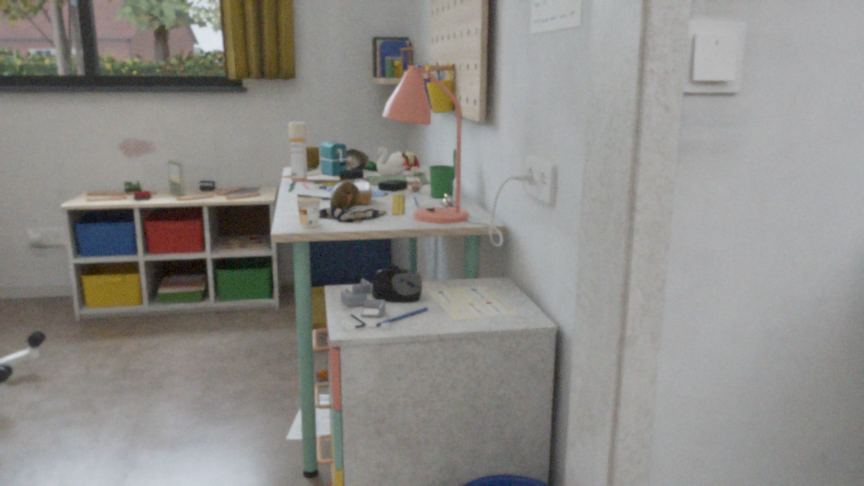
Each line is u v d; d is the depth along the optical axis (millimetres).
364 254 3514
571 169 1367
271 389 2419
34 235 3266
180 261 3433
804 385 1000
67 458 1984
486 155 2007
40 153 3234
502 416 1454
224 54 3225
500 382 1434
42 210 3295
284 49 3234
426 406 1417
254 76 3235
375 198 2135
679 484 1003
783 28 864
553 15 1428
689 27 833
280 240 1675
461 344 1398
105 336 2891
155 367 2593
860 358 1006
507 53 1763
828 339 988
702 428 986
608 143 930
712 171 893
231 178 3414
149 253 3108
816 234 943
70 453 2010
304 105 3393
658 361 934
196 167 3373
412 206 2012
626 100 873
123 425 2170
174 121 3304
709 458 1001
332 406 1424
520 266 1723
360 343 1356
